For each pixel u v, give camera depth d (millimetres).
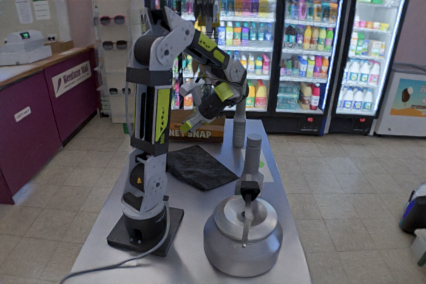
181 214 641
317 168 2415
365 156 2616
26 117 2027
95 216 1833
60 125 2565
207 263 534
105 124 3234
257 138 570
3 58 2199
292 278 499
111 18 1168
